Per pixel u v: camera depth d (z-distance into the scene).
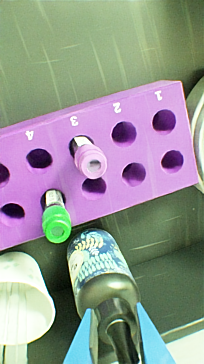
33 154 0.243
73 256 0.244
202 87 0.242
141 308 0.177
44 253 0.277
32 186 0.215
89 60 0.234
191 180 0.238
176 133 0.224
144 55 0.241
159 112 0.246
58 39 0.225
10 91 0.230
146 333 0.155
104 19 0.227
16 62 0.224
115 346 0.170
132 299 0.203
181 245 0.304
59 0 0.216
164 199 0.284
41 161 0.242
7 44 0.219
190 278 0.263
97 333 0.185
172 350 0.217
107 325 0.183
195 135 0.243
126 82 0.245
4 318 0.252
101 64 0.237
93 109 0.207
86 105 0.221
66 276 0.289
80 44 0.229
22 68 0.227
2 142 0.202
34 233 0.226
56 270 0.285
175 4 0.233
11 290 0.277
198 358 0.205
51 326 0.250
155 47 0.241
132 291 0.203
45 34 0.222
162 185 0.234
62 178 0.217
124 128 0.245
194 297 0.241
